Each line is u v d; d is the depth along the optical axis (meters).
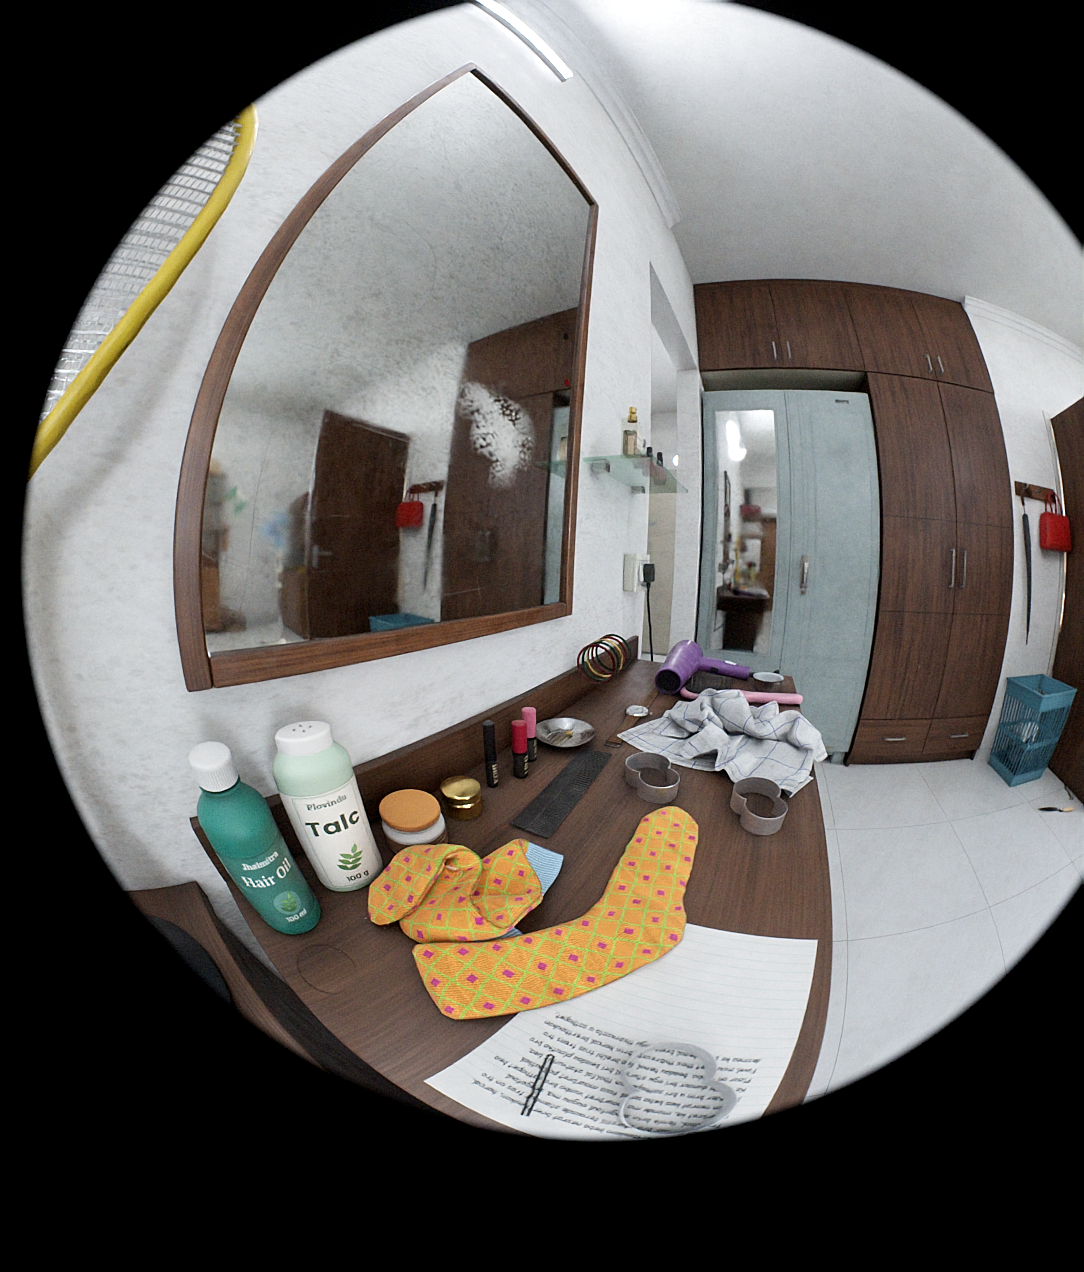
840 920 0.514
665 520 3.854
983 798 0.715
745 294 1.601
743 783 0.321
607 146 0.584
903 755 1.288
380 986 0.067
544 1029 0.067
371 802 0.230
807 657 1.546
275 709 0.177
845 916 0.522
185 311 0.069
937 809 0.828
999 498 1.033
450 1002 0.069
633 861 0.223
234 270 0.091
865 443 1.408
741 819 0.272
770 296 1.540
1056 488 0.788
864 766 1.372
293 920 0.077
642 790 0.326
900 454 1.311
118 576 0.066
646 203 0.926
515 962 0.111
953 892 0.361
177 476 0.106
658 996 0.095
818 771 1.429
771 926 0.140
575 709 0.563
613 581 0.758
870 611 1.413
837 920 0.519
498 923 0.131
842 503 1.476
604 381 0.667
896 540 1.340
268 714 0.170
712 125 0.573
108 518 0.055
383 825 0.204
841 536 1.481
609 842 0.257
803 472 1.556
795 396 1.552
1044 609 0.866
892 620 1.345
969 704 1.093
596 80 0.373
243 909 0.062
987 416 1.024
